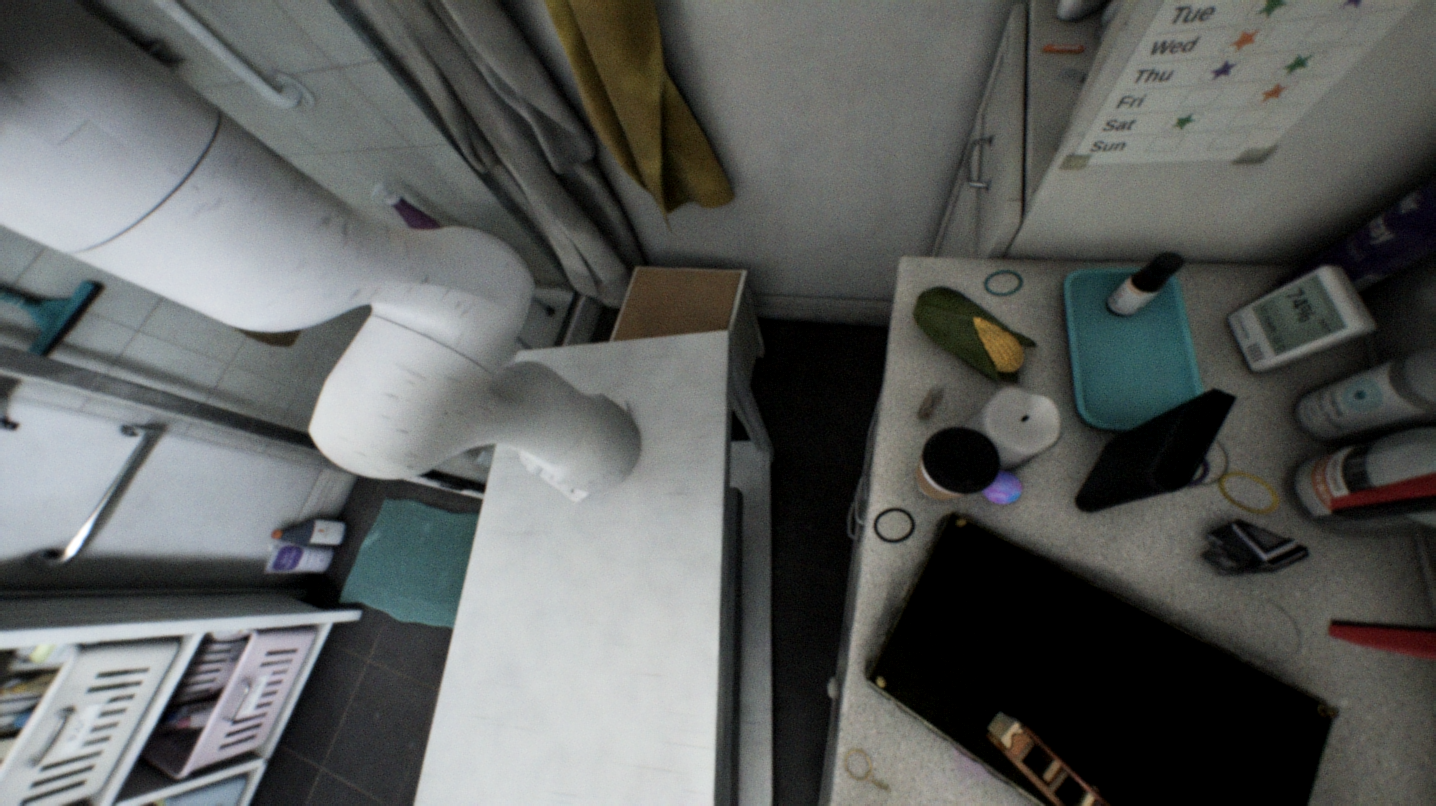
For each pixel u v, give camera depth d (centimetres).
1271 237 45.9
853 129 89.1
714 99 89.9
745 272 115.3
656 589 61.0
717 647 56.5
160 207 20.9
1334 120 35.6
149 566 130.3
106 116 18.8
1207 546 41.0
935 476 39.6
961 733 38.1
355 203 153.5
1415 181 38.2
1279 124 36.6
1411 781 33.2
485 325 38.7
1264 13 30.8
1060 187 46.1
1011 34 62.6
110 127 18.9
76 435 114.6
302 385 159.5
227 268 23.8
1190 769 34.1
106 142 19.0
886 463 50.6
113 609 113.5
